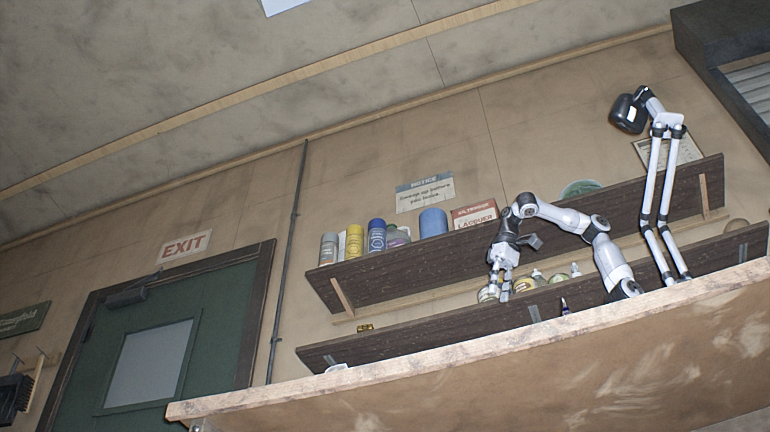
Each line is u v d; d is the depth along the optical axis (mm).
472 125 2766
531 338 1041
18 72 2928
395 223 2454
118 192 3466
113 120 3145
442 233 1951
